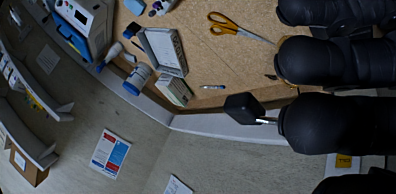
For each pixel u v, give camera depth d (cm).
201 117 64.9
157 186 65.1
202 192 42.2
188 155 62.8
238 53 40.4
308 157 24.3
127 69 79.3
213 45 41.7
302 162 24.8
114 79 71.1
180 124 77.8
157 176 71.8
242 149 42.6
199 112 79.7
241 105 17.7
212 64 50.5
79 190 46.0
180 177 56.5
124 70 78.0
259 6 24.3
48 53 42.7
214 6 29.1
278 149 32.6
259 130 36.4
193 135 70.2
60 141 46.2
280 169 28.5
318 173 19.7
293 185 22.9
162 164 76.1
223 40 38.3
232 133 44.0
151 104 84.5
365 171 9.6
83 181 50.1
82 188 48.0
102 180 59.0
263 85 48.1
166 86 60.6
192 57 51.4
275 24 26.3
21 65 22.9
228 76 52.8
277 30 27.4
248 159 38.4
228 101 20.3
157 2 24.6
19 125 20.9
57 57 48.1
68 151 48.7
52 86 46.2
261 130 35.9
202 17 33.5
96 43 44.3
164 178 65.2
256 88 51.6
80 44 36.1
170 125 88.4
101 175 59.5
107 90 71.7
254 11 26.0
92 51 45.4
